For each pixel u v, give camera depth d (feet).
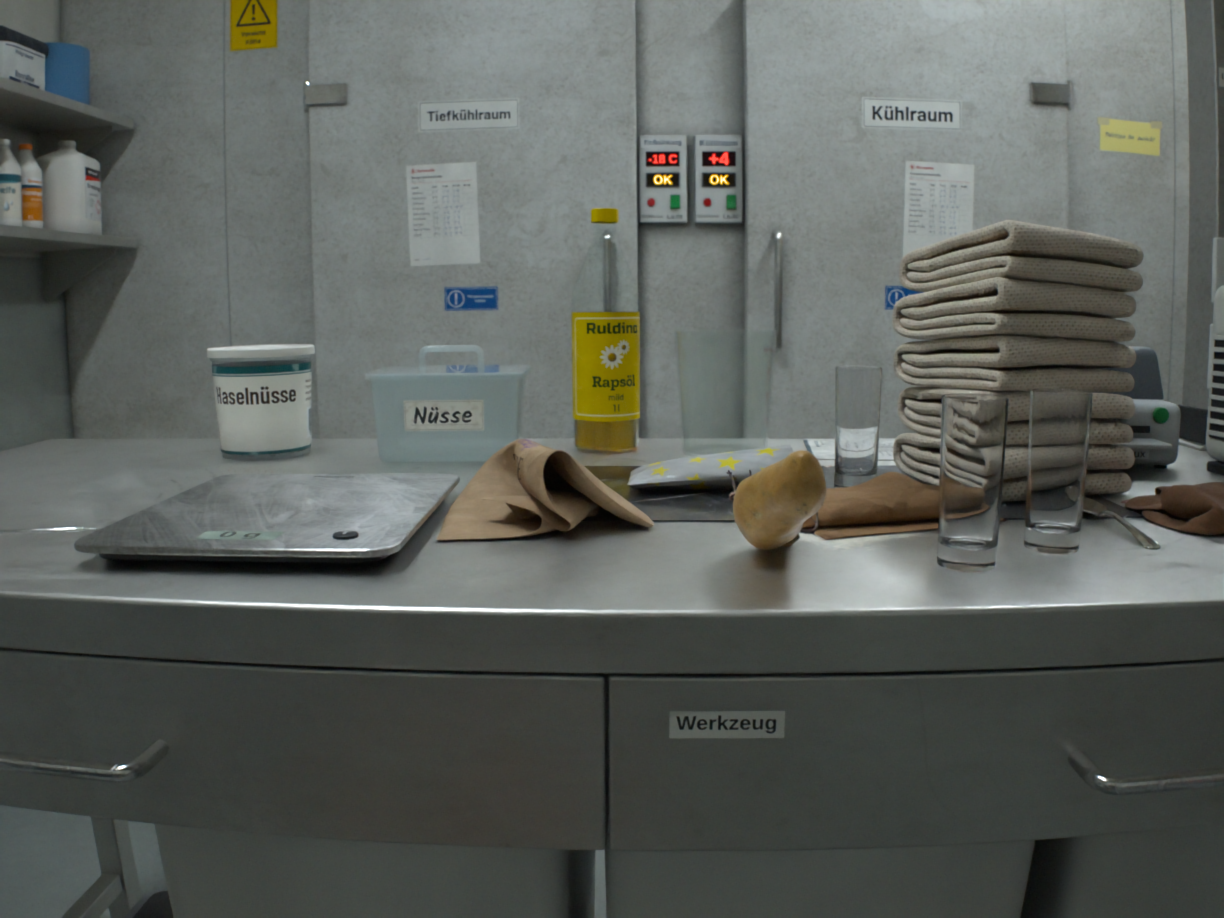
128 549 1.969
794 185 8.548
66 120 8.256
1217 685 1.729
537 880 2.426
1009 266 2.488
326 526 2.170
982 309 2.583
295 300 9.210
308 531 2.120
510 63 8.511
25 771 1.733
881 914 2.395
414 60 8.547
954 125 8.386
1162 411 3.048
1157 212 8.654
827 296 8.680
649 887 2.410
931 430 2.858
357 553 1.962
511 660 1.761
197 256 9.193
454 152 8.656
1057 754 1.765
